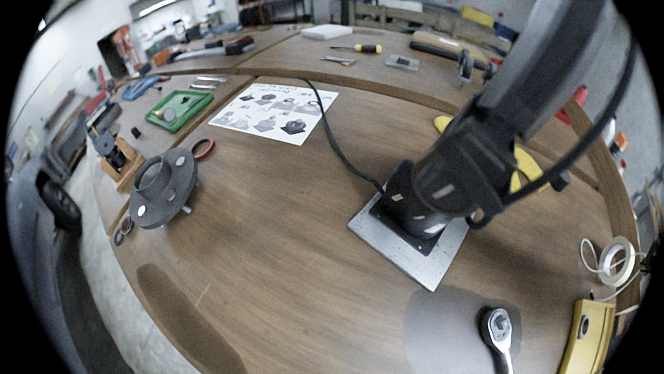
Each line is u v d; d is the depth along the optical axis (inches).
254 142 14.62
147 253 8.93
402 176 8.14
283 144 14.30
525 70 2.36
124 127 19.88
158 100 23.08
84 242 35.89
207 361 5.62
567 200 9.78
